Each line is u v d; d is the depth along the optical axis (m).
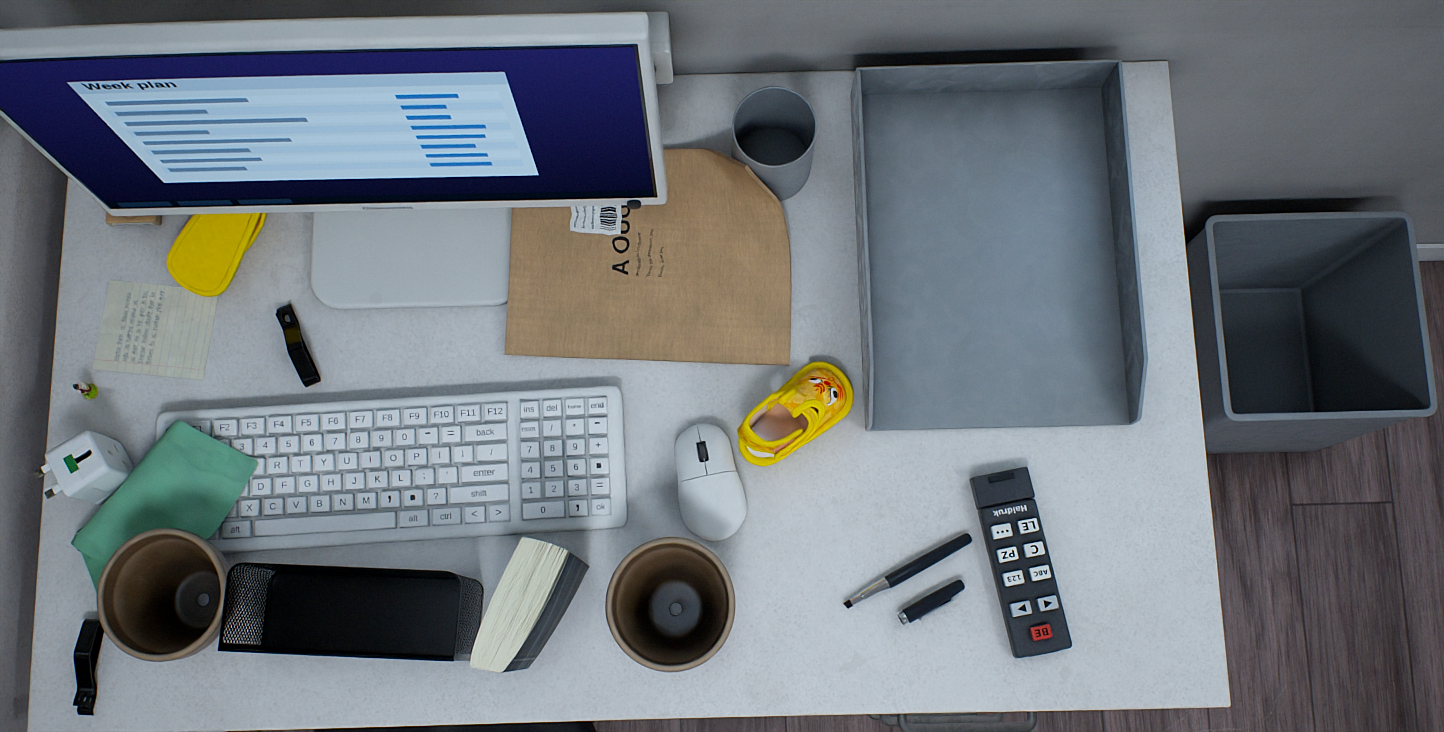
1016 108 1.367
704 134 1.369
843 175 1.359
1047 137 1.361
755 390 1.314
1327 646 1.984
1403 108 1.519
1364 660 1.979
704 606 1.263
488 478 1.277
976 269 1.333
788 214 1.351
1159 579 1.274
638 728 1.968
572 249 1.337
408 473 1.278
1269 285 2.073
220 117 1.042
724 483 1.258
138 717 1.257
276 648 1.267
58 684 1.263
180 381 1.321
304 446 1.283
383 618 1.272
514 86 1.003
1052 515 1.287
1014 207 1.346
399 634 1.269
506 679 1.261
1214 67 1.403
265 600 1.266
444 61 0.966
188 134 1.069
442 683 1.260
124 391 1.319
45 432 1.361
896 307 1.326
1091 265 1.333
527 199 1.203
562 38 0.943
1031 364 1.313
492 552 1.285
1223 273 2.002
